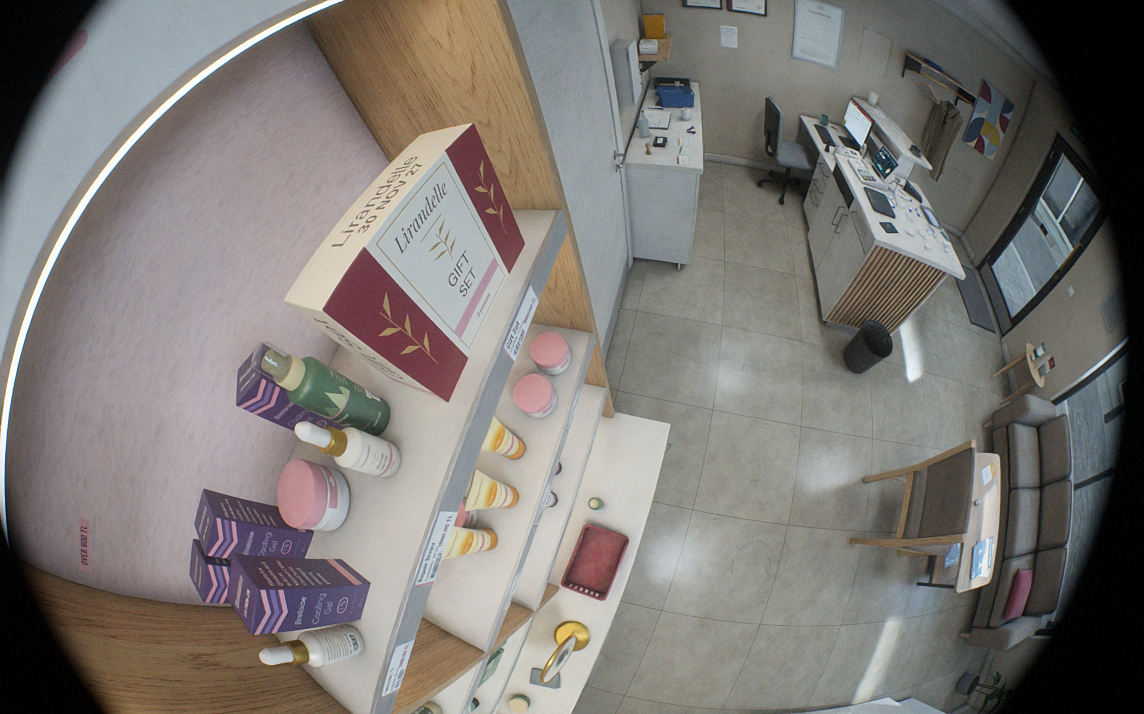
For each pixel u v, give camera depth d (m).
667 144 1.666
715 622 1.222
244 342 0.232
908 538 0.743
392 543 0.228
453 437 0.263
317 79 0.213
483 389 0.276
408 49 0.203
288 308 0.277
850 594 1.008
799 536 1.307
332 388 0.218
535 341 0.577
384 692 0.161
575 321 0.597
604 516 0.973
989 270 1.205
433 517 0.232
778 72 1.691
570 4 0.689
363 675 0.167
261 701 0.088
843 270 1.465
